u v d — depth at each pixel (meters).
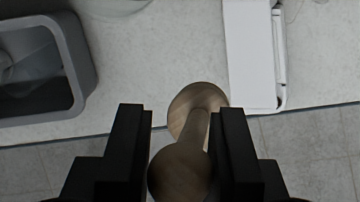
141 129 0.116
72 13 0.455
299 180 1.490
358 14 0.434
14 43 0.471
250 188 0.096
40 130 0.496
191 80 0.466
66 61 0.429
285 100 0.438
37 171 1.578
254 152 0.108
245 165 0.102
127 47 0.465
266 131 1.462
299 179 1.489
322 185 1.486
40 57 0.434
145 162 0.105
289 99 0.460
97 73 0.474
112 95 0.478
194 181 0.103
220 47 0.455
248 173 0.099
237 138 0.114
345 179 1.473
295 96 0.459
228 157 0.107
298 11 0.439
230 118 0.124
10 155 1.574
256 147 1.478
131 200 0.093
